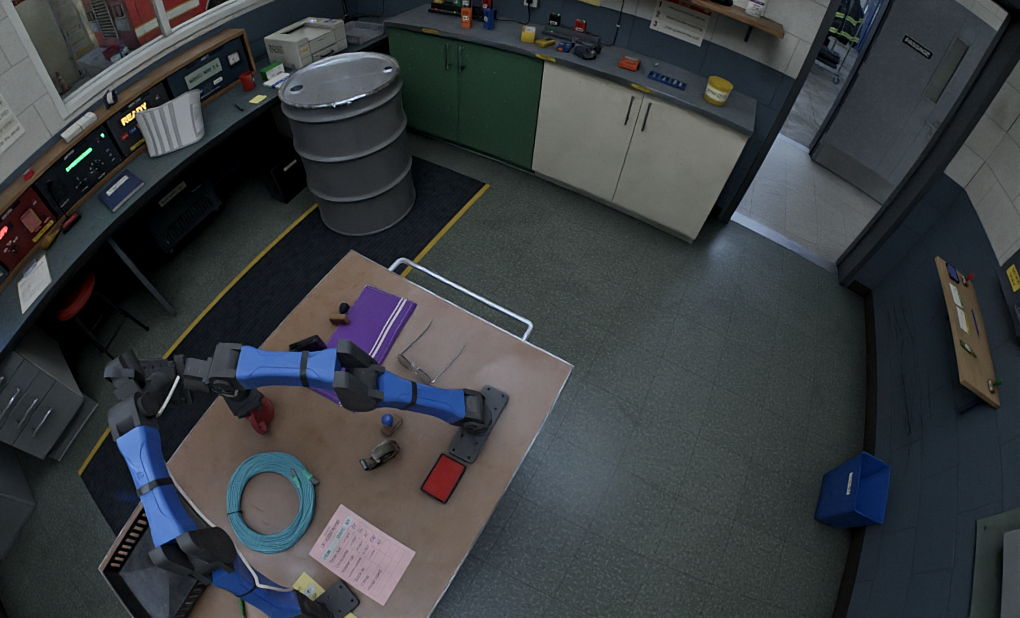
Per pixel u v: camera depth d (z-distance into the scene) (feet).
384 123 6.014
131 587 1.935
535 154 8.130
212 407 3.031
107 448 4.509
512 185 8.591
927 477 3.698
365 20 8.336
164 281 6.533
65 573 3.082
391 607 2.347
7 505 2.906
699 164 6.463
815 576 4.357
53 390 3.794
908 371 5.171
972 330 3.482
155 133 4.695
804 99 14.091
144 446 1.421
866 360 6.636
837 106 9.426
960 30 5.193
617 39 6.774
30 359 3.375
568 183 8.275
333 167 6.136
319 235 7.437
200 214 6.793
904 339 5.598
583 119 6.986
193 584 1.997
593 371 6.240
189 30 5.234
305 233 7.447
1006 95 3.129
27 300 3.216
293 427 3.044
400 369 3.447
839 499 4.514
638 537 4.827
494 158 9.037
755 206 9.018
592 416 5.817
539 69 6.624
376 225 7.432
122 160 4.828
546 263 7.408
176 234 6.417
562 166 8.025
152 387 1.764
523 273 7.238
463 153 9.157
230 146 7.468
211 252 7.033
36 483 3.711
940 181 4.936
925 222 5.620
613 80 6.051
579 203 8.417
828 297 7.535
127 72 4.529
